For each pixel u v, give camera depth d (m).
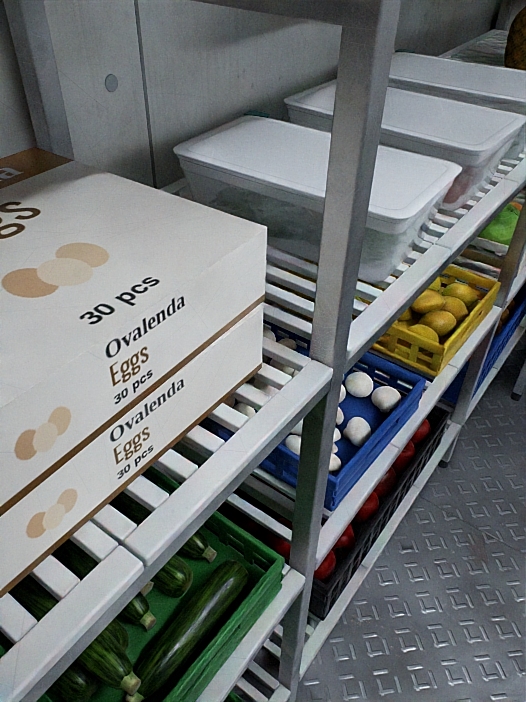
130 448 0.452
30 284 0.422
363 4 0.395
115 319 0.391
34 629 0.382
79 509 0.429
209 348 0.489
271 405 0.543
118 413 0.419
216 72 0.934
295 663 1.038
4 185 0.550
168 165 0.928
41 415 0.355
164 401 0.464
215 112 0.969
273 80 1.062
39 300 0.407
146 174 0.896
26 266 0.441
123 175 0.860
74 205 0.521
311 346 0.593
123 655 0.672
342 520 0.914
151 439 0.471
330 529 0.901
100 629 0.411
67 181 0.560
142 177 0.892
